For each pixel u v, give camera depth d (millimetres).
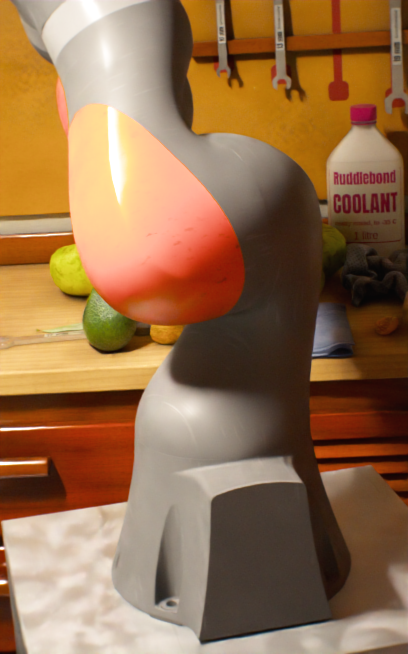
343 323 1779
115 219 1168
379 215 2030
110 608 1312
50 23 1268
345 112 2105
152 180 1171
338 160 2017
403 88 2050
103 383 1702
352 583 1329
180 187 1172
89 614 1303
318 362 1685
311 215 1248
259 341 1265
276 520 1219
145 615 1295
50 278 2108
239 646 1232
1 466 1709
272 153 1236
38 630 1280
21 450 1734
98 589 1349
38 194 2161
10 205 2168
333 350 1676
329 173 2030
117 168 1179
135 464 1321
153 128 1192
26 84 2107
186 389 1270
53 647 1250
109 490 1748
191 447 1251
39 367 1710
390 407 1714
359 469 1585
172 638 1252
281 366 1265
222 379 1261
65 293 2023
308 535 1231
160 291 1173
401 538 1413
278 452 1264
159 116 1200
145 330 1803
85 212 1194
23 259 2191
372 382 1713
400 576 1337
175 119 1207
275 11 2038
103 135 1198
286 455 1271
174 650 1232
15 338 1806
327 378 1691
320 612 1257
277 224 1206
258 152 1225
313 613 1256
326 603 1256
